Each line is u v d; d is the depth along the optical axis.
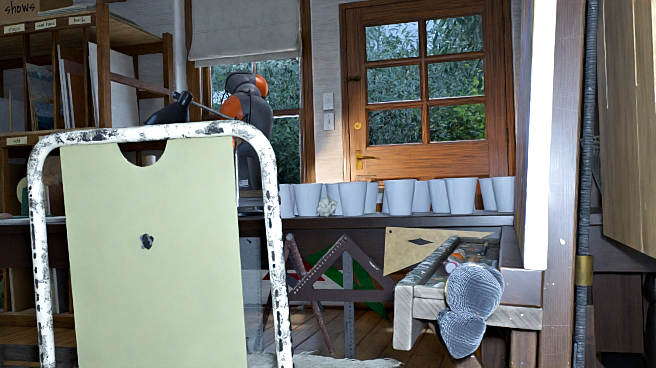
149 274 0.835
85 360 0.877
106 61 3.773
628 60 0.851
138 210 0.831
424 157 4.028
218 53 4.442
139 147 4.568
